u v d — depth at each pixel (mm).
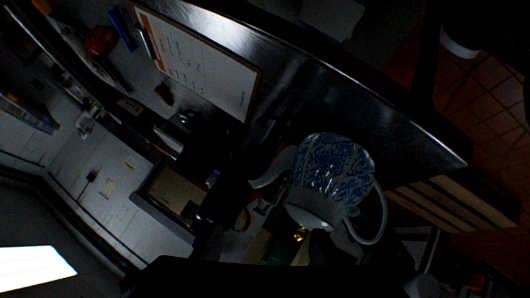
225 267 74
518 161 963
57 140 2718
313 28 847
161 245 2653
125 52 552
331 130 367
